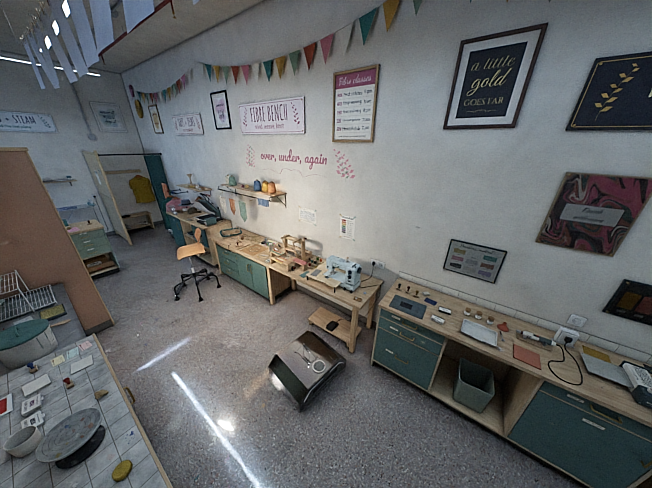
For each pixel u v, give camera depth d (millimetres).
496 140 1624
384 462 1697
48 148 4485
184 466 1652
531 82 1431
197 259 4559
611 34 1202
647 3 1113
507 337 1723
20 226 2101
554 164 1490
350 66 2057
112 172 5335
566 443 1515
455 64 1621
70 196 4893
